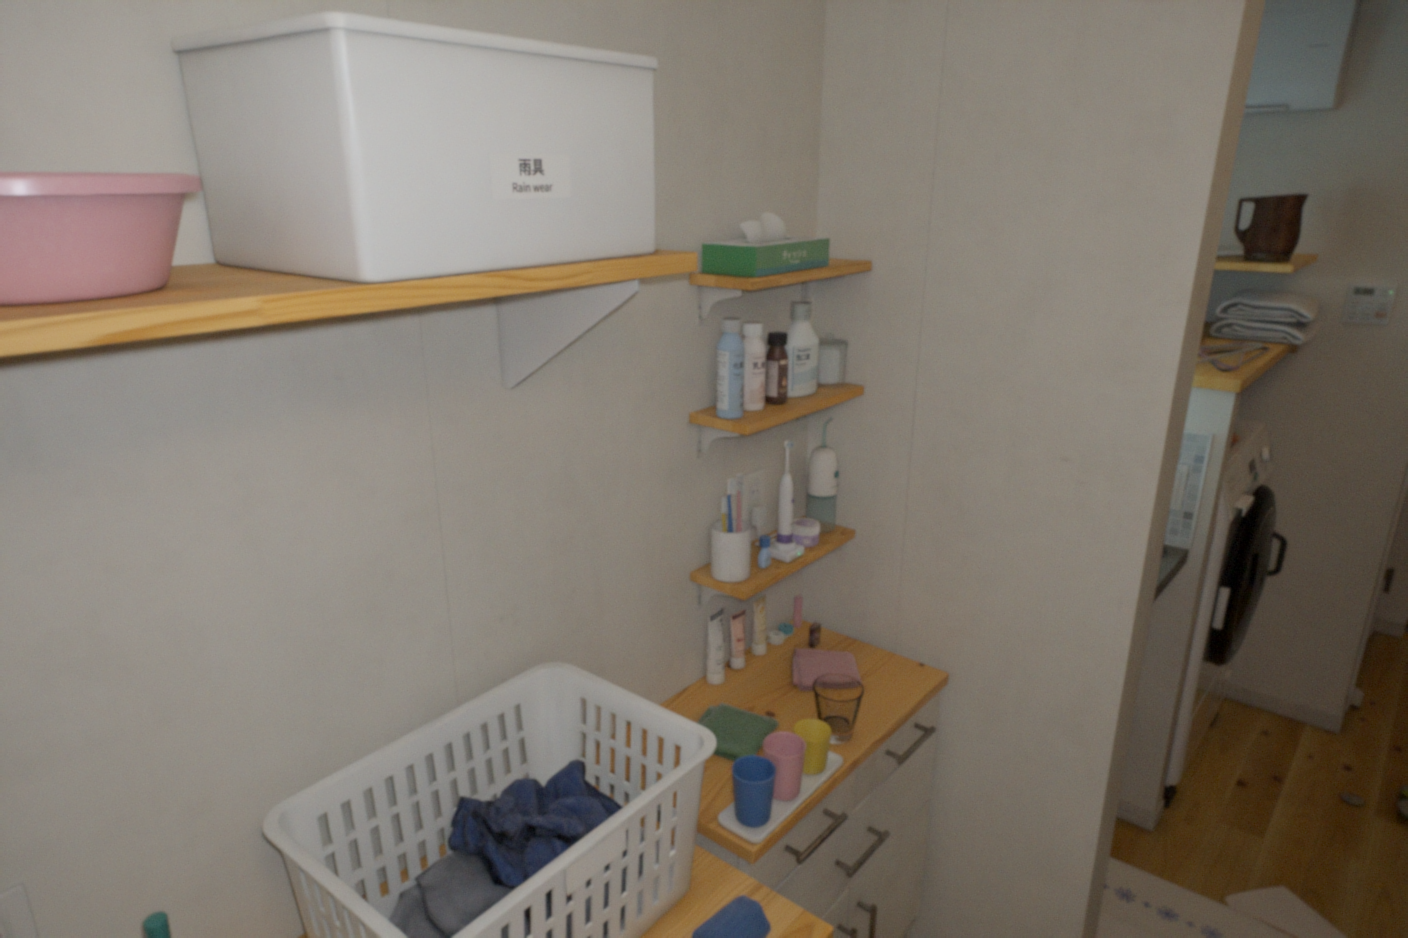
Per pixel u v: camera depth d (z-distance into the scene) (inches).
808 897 59.60
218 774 41.06
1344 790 108.52
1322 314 109.48
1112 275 55.89
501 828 45.04
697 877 49.56
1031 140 57.02
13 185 22.71
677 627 65.40
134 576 36.60
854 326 68.38
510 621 52.73
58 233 24.15
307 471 41.25
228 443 38.31
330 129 28.41
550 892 47.69
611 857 41.03
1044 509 62.33
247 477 39.22
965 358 63.31
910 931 78.50
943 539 67.95
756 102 60.02
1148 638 96.72
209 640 39.45
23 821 35.48
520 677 51.95
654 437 59.13
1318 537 115.43
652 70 37.67
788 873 56.62
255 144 31.31
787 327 68.21
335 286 29.08
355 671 45.40
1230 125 51.93
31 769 35.29
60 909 37.21
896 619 72.49
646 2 50.95
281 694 42.58
